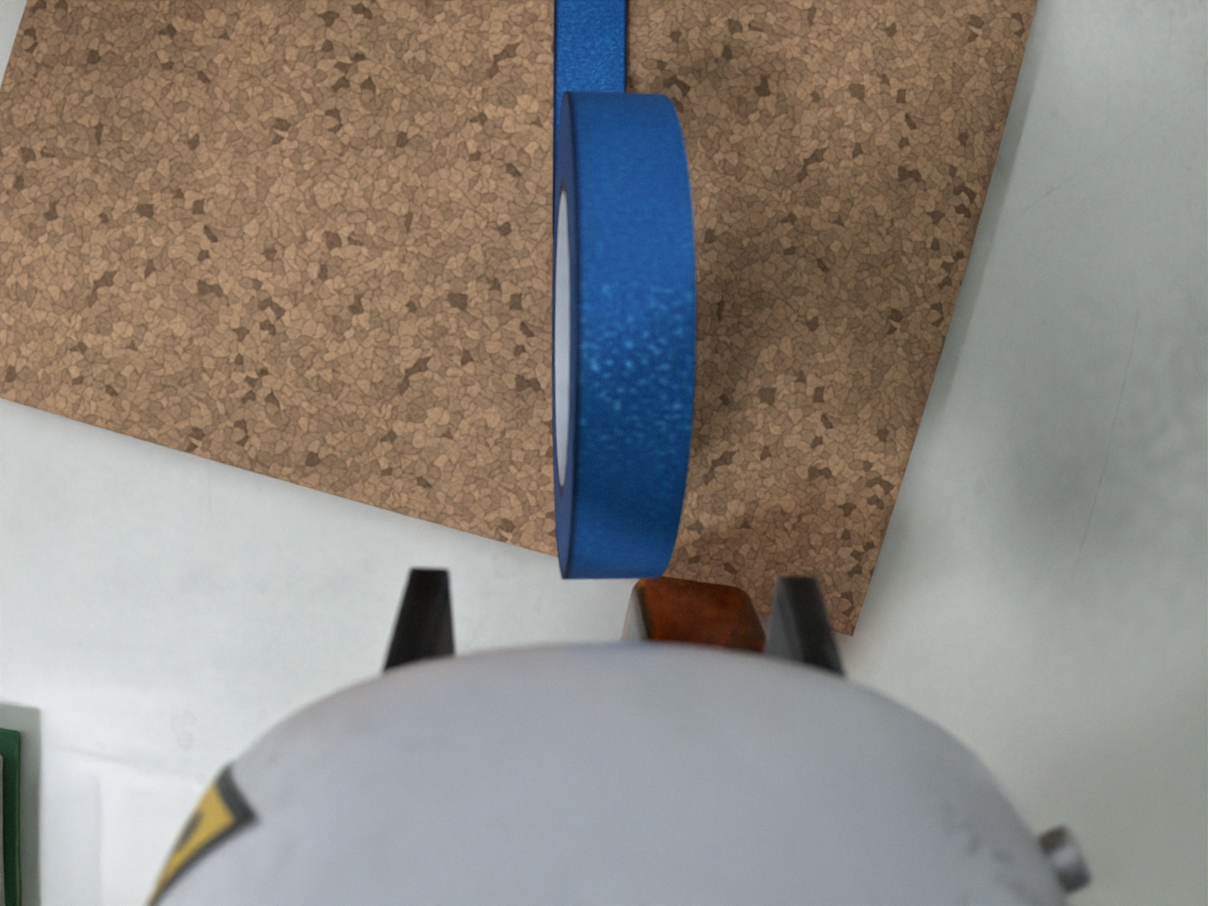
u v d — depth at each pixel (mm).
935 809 60
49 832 236
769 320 235
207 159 219
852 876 52
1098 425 251
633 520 152
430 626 92
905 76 232
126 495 230
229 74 217
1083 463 252
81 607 231
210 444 226
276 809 60
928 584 251
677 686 65
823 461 240
